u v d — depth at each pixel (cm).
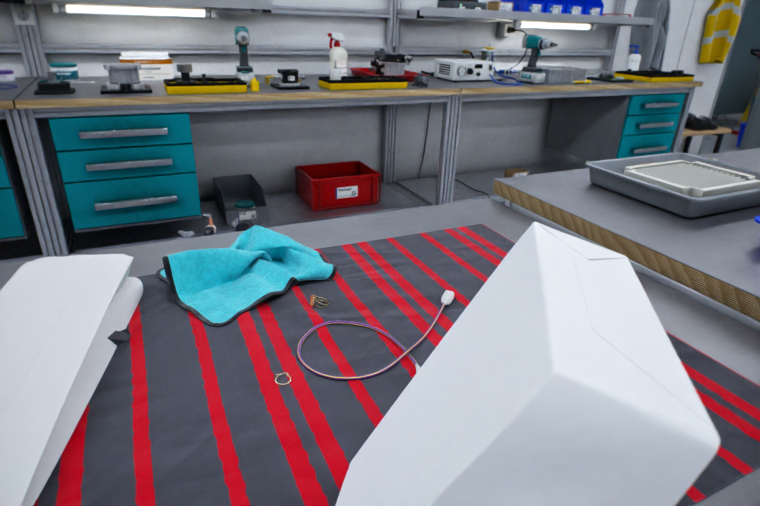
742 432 45.7
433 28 307.4
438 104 329.4
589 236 83.2
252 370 50.8
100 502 37.0
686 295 69.4
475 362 24.6
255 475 39.7
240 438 43.1
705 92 436.8
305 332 57.6
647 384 17.5
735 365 54.9
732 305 64.0
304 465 40.7
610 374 17.4
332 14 272.4
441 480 20.3
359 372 51.6
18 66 229.3
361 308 63.0
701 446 16.1
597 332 19.7
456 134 256.8
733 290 63.6
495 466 18.8
